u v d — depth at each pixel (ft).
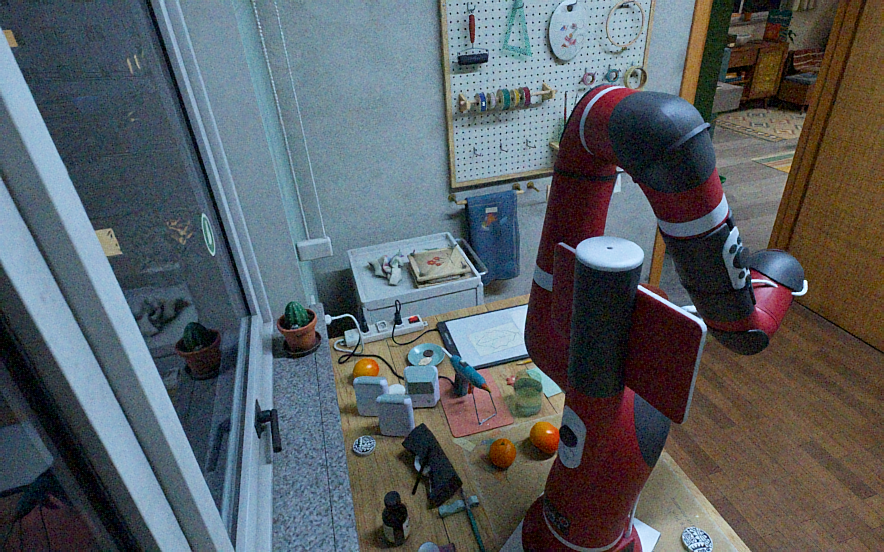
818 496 6.021
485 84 6.128
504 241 6.974
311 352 3.271
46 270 0.979
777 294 2.796
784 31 19.214
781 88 19.983
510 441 3.654
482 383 3.868
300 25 5.347
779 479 6.229
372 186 6.365
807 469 6.332
